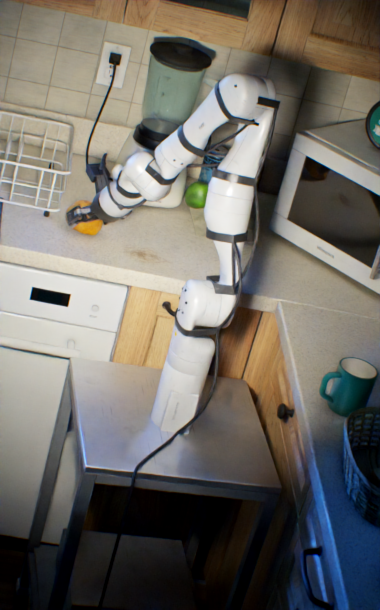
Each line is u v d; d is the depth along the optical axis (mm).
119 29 3463
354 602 2227
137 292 3148
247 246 3355
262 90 2671
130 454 2766
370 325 3140
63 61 3495
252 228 3454
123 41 3479
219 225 2721
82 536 3175
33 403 3249
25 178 3388
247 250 3334
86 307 3132
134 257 3149
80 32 3461
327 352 2973
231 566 3230
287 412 2931
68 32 3459
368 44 3203
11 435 3288
